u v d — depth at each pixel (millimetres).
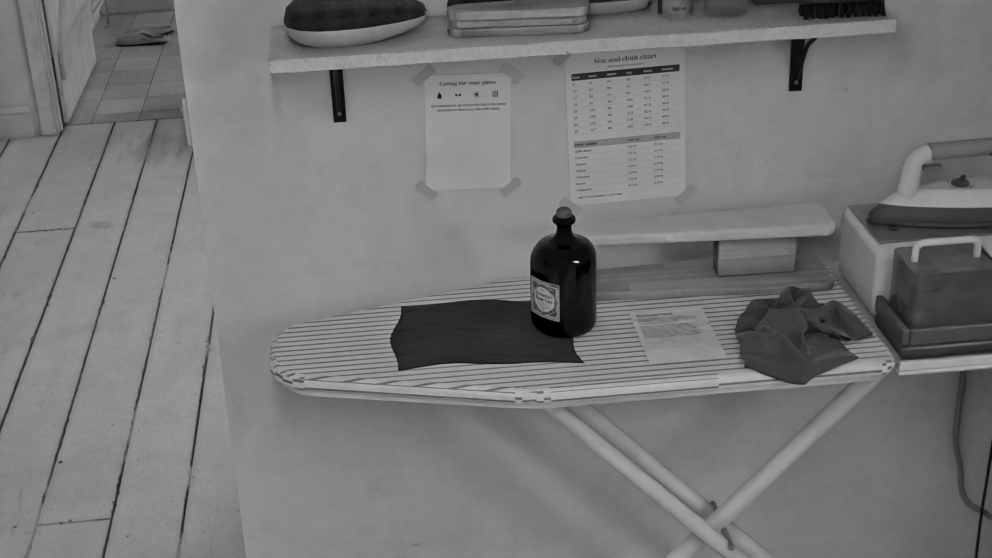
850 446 2883
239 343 2647
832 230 2489
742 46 2499
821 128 2581
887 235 2440
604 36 2280
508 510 2866
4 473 3732
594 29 2316
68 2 6297
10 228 5149
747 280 2530
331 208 2551
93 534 3479
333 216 2558
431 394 2280
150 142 5894
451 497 2839
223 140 2477
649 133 2550
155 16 7562
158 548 3420
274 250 2575
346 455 2773
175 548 3418
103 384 4126
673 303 2496
